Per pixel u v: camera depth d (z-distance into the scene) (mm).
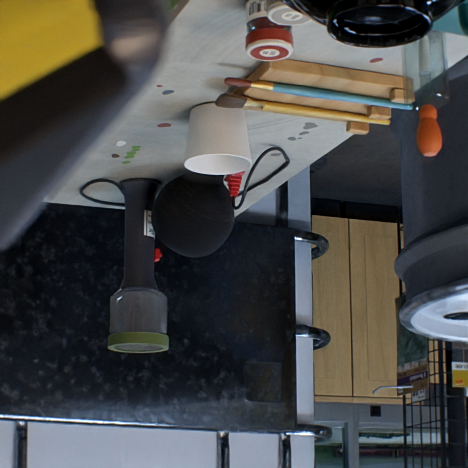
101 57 62
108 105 62
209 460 2473
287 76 1010
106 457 2378
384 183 4135
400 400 4189
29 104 57
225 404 2477
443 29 880
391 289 4276
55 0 60
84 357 2367
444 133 1677
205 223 1265
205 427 2451
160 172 1309
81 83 60
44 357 2331
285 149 1235
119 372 2392
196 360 2471
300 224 2710
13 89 57
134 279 1305
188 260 2514
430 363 4262
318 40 967
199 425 2441
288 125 1165
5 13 57
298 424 2550
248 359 2523
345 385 4129
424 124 923
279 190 2674
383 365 4195
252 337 2539
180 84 1060
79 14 61
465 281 1587
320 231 4232
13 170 57
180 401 2435
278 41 870
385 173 4024
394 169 3981
